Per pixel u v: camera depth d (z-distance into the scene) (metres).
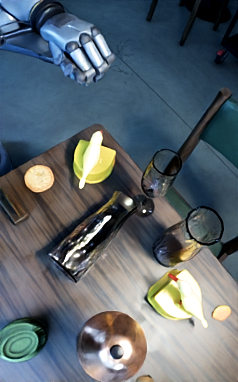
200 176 1.611
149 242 0.641
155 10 2.250
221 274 0.629
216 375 0.535
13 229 0.613
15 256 0.590
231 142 0.787
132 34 2.068
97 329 0.368
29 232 0.615
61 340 0.532
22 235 0.611
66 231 0.627
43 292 0.567
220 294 0.609
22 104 1.668
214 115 0.771
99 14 2.130
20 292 0.561
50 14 0.435
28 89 1.721
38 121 1.630
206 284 0.615
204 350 0.555
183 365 0.538
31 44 0.564
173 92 1.860
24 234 0.612
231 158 0.817
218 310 0.586
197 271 0.625
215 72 2.006
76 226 0.635
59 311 0.555
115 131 1.666
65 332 0.540
